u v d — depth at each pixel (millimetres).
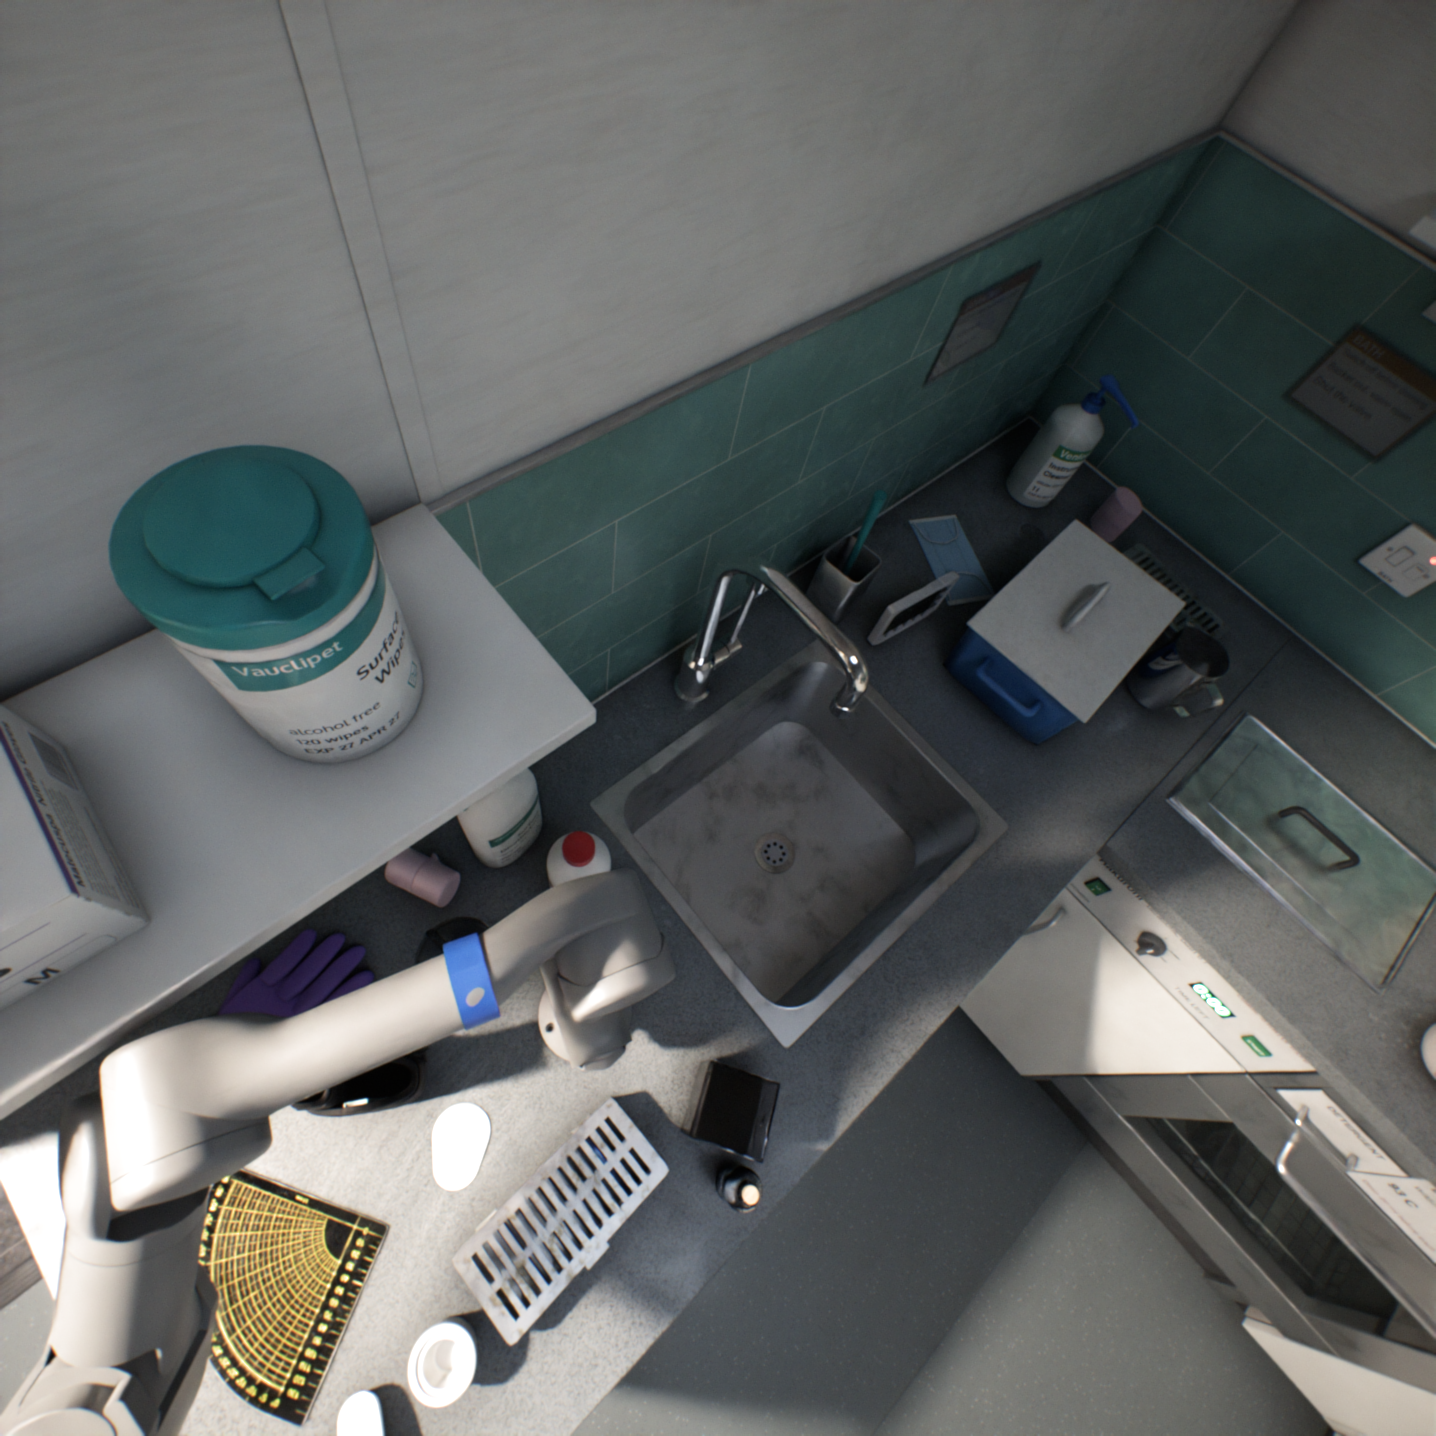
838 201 599
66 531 386
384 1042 366
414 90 342
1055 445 1209
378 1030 365
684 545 860
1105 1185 1691
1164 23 724
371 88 331
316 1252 724
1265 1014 987
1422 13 828
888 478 1158
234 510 312
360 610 345
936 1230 1606
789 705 1215
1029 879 1004
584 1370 714
